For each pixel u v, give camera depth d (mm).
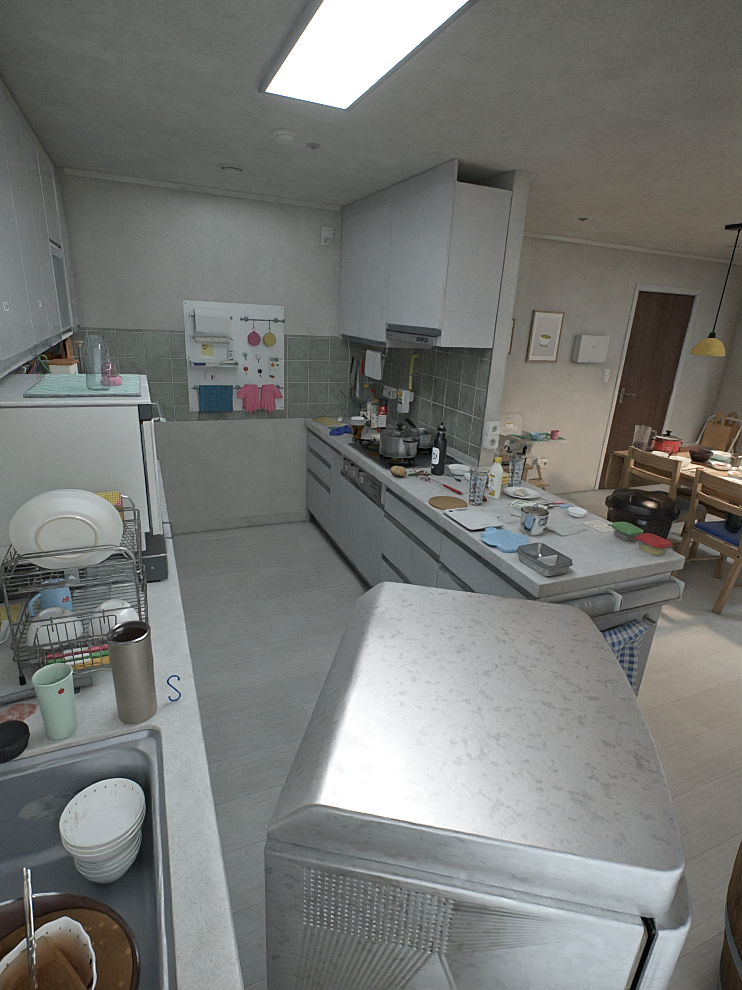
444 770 859
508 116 1867
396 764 865
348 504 3380
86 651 1157
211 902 755
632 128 1912
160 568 1588
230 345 3650
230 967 682
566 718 987
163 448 3742
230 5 1271
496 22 1278
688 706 2473
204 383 3699
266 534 4060
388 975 859
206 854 820
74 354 3342
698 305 5333
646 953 768
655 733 2297
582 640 1233
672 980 1431
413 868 792
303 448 4159
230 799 1878
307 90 1682
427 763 870
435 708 993
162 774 969
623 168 2407
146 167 2901
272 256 3611
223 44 1465
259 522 4209
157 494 1522
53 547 1110
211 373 3696
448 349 3206
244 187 3259
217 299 3564
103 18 1365
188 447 3808
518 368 4718
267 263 3613
